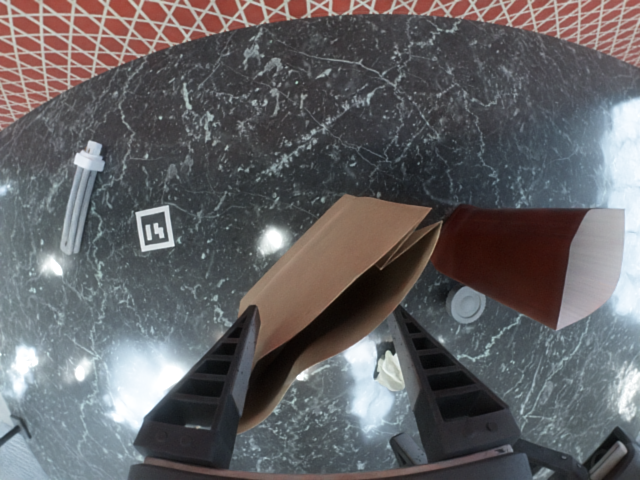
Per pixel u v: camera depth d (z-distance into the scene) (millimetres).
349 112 324
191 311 344
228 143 324
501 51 316
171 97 315
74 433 367
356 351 354
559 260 136
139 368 351
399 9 299
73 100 307
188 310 344
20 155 311
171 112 317
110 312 342
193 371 110
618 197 343
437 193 336
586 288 155
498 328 357
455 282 348
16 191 317
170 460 76
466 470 65
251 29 308
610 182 340
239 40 310
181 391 102
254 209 333
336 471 377
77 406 359
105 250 333
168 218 331
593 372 377
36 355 348
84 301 339
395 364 338
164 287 340
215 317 345
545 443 390
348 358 355
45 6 139
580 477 68
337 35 312
